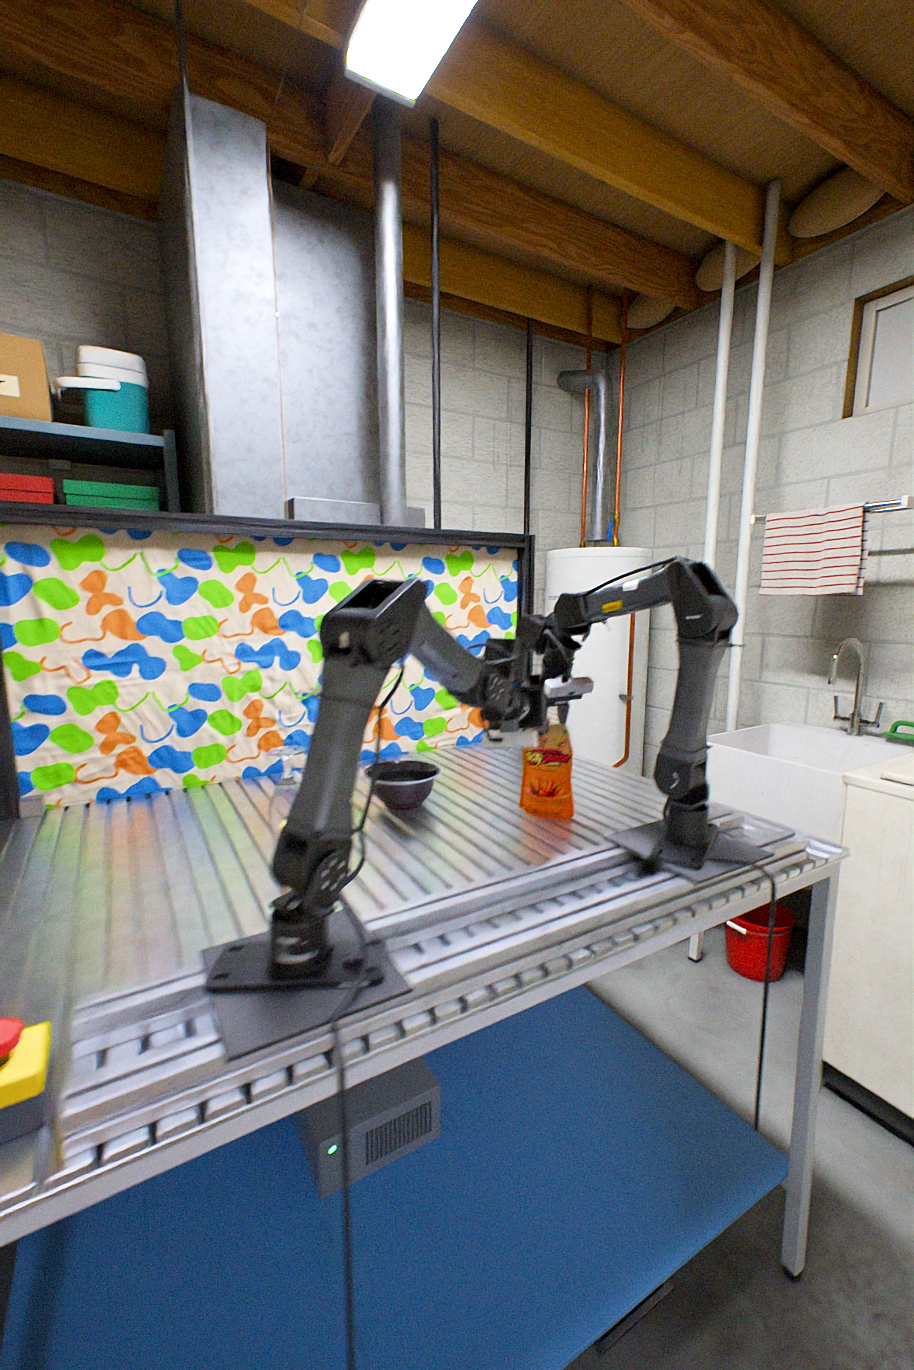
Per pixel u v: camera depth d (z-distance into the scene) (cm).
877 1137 150.9
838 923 155.6
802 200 218.7
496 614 178.3
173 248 170.9
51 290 188.6
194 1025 62.8
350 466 201.5
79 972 71.8
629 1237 106.3
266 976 61.9
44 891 91.5
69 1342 92.6
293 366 187.9
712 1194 113.9
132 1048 59.8
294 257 184.0
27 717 122.7
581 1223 108.6
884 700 210.0
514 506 290.1
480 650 177.1
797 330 225.4
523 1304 96.6
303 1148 122.8
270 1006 58.9
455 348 262.7
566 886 89.6
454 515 273.4
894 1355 109.0
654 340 281.1
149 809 129.1
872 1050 151.3
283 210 180.8
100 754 130.2
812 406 222.8
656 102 175.0
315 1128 114.1
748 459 221.7
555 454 298.7
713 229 205.0
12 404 159.6
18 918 83.9
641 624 270.2
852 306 209.3
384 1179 116.6
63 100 173.3
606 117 174.0
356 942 67.8
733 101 175.1
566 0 145.6
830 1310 115.3
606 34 154.2
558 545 307.5
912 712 203.0
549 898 88.3
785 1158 121.1
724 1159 120.7
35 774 124.7
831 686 224.7
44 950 76.3
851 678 218.6
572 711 274.6
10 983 70.0
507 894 83.8
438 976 64.9
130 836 114.8
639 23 151.5
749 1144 124.0
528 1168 118.7
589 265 227.1
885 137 177.4
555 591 274.8
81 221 190.3
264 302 163.1
